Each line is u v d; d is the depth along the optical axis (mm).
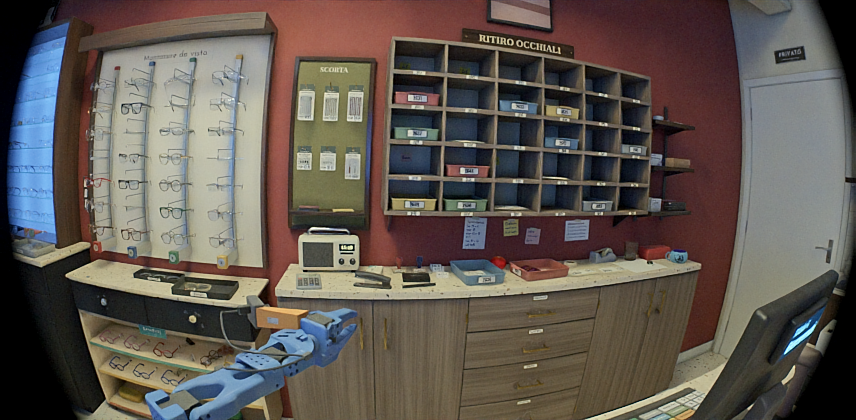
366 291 1365
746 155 2094
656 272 1611
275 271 1626
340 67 1598
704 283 2146
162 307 1232
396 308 1395
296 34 1568
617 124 1635
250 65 1523
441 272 1660
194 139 1495
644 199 1704
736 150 2133
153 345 1365
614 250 1947
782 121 1732
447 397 1465
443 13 1684
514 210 1606
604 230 1923
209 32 1280
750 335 253
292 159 1581
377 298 1367
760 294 1860
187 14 1446
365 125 1637
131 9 1365
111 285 1159
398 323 1401
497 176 1738
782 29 1589
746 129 2082
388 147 1438
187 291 1250
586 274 1611
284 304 1316
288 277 1440
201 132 1500
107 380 1232
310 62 1571
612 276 1581
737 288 2103
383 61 1652
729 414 299
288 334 429
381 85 1659
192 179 1506
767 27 1731
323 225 1626
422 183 1709
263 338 1483
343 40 1611
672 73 1961
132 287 1199
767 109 1866
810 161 1493
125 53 1371
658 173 1976
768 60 1788
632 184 1653
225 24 1284
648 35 1911
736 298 2095
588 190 1870
